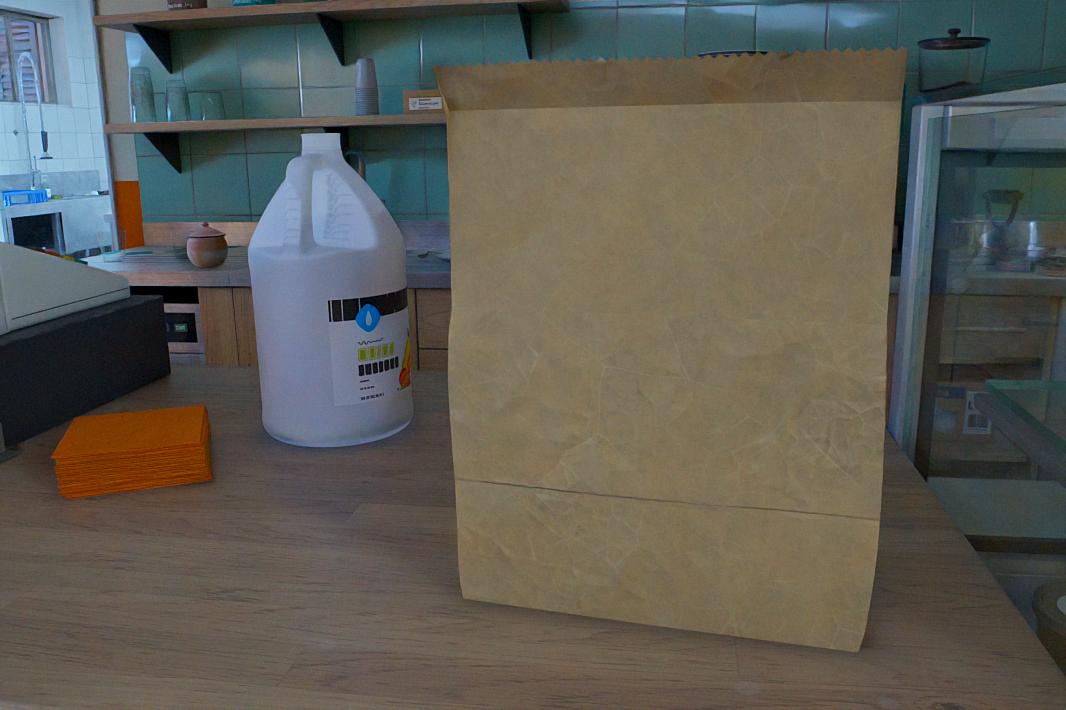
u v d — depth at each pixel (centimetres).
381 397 85.6
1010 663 47.8
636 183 47.2
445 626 53.0
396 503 71.7
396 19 267.1
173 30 277.1
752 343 47.2
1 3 612.2
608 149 47.2
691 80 44.2
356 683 47.4
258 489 75.0
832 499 47.8
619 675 47.8
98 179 724.2
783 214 45.2
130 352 105.5
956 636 50.7
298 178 80.3
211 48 278.2
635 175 47.1
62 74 689.0
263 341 84.5
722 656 49.4
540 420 51.5
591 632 52.1
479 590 55.8
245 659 49.7
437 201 278.2
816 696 45.5
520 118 48.3
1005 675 46.7
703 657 49.3
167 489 75.2
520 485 53.1
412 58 269.1
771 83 43.5
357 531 66.5
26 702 45.6
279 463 81.3
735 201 45.8
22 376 87.4
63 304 97.6
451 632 52.4
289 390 83.6
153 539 65.4
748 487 49.0
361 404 84.4
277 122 257.9
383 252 83.2
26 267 91.6
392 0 244.6
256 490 74.8
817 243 45.1
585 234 48.5
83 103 706.4
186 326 242.2
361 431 84.8
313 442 84.3
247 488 75.3
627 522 51.4
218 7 252.9
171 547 64.0
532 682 47.3
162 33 275.3
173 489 75.2
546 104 47.6
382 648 50.7
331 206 83.8
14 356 86.2
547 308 50.2
